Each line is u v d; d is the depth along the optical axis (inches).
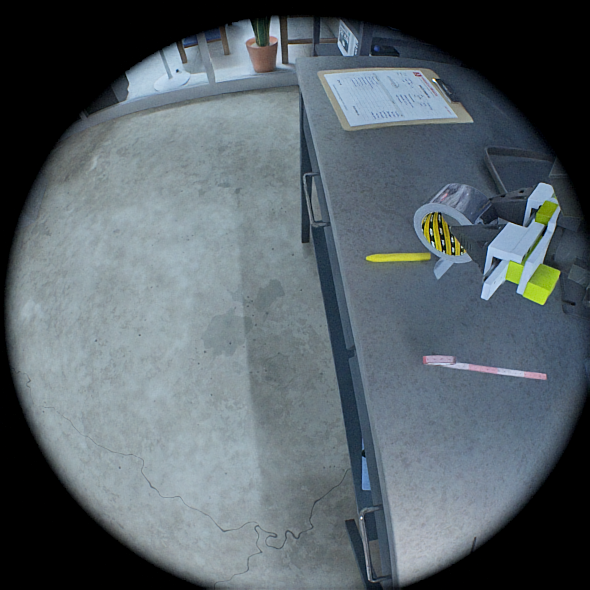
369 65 22.59
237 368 49.20
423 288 16.02
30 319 51.68
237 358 49.72
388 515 12.80
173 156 63.87
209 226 57.73
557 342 15.03
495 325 15.36
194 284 53.89
